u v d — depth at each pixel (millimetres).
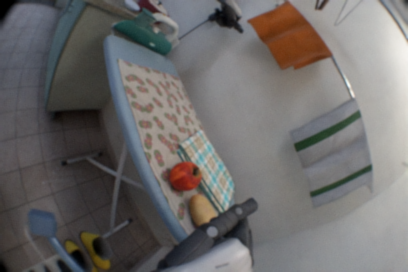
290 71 489
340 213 467
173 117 426
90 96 741
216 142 655
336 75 412
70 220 533
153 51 497
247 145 605
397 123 288
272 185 587
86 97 722
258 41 512
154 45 464
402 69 200
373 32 247
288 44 391
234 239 144
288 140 537
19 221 203
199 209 297
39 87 523
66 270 310
